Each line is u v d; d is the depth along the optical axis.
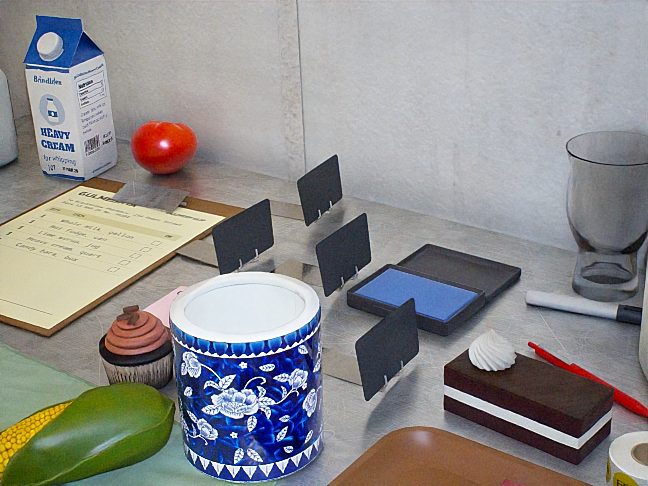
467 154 1.157
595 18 1.014
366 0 1.162
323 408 0.876
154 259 1.129
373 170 1.242
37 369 0.946
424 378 0.910
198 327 0.757
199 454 0.794
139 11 1.378
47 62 1.294
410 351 0.923
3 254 1.154
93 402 0.784
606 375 0.903
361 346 0.859
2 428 0.867
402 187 1.226
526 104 1.091
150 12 1.366
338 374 0.919
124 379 0.897
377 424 0.853
